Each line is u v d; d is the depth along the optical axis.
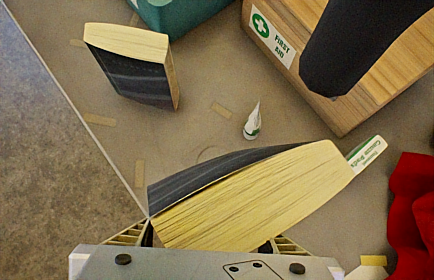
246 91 0.644
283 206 0.201
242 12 0.642
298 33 0.534
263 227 0.199
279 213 0.201
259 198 0.199
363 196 0.592
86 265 0.131
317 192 0.206
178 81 0.647
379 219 0.582
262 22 0.603
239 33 0.679
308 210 0.204
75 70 0.650
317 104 0.612
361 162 0.501
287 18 0.535
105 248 0.145
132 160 0.603
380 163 0.609
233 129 0.622
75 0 0.694
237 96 0.641
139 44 0.469
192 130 0.620
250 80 0.651
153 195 0.268
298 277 0.134
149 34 0.474
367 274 0.556
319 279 0.133
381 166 0.608
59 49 0.662
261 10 0.583
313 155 0.206
